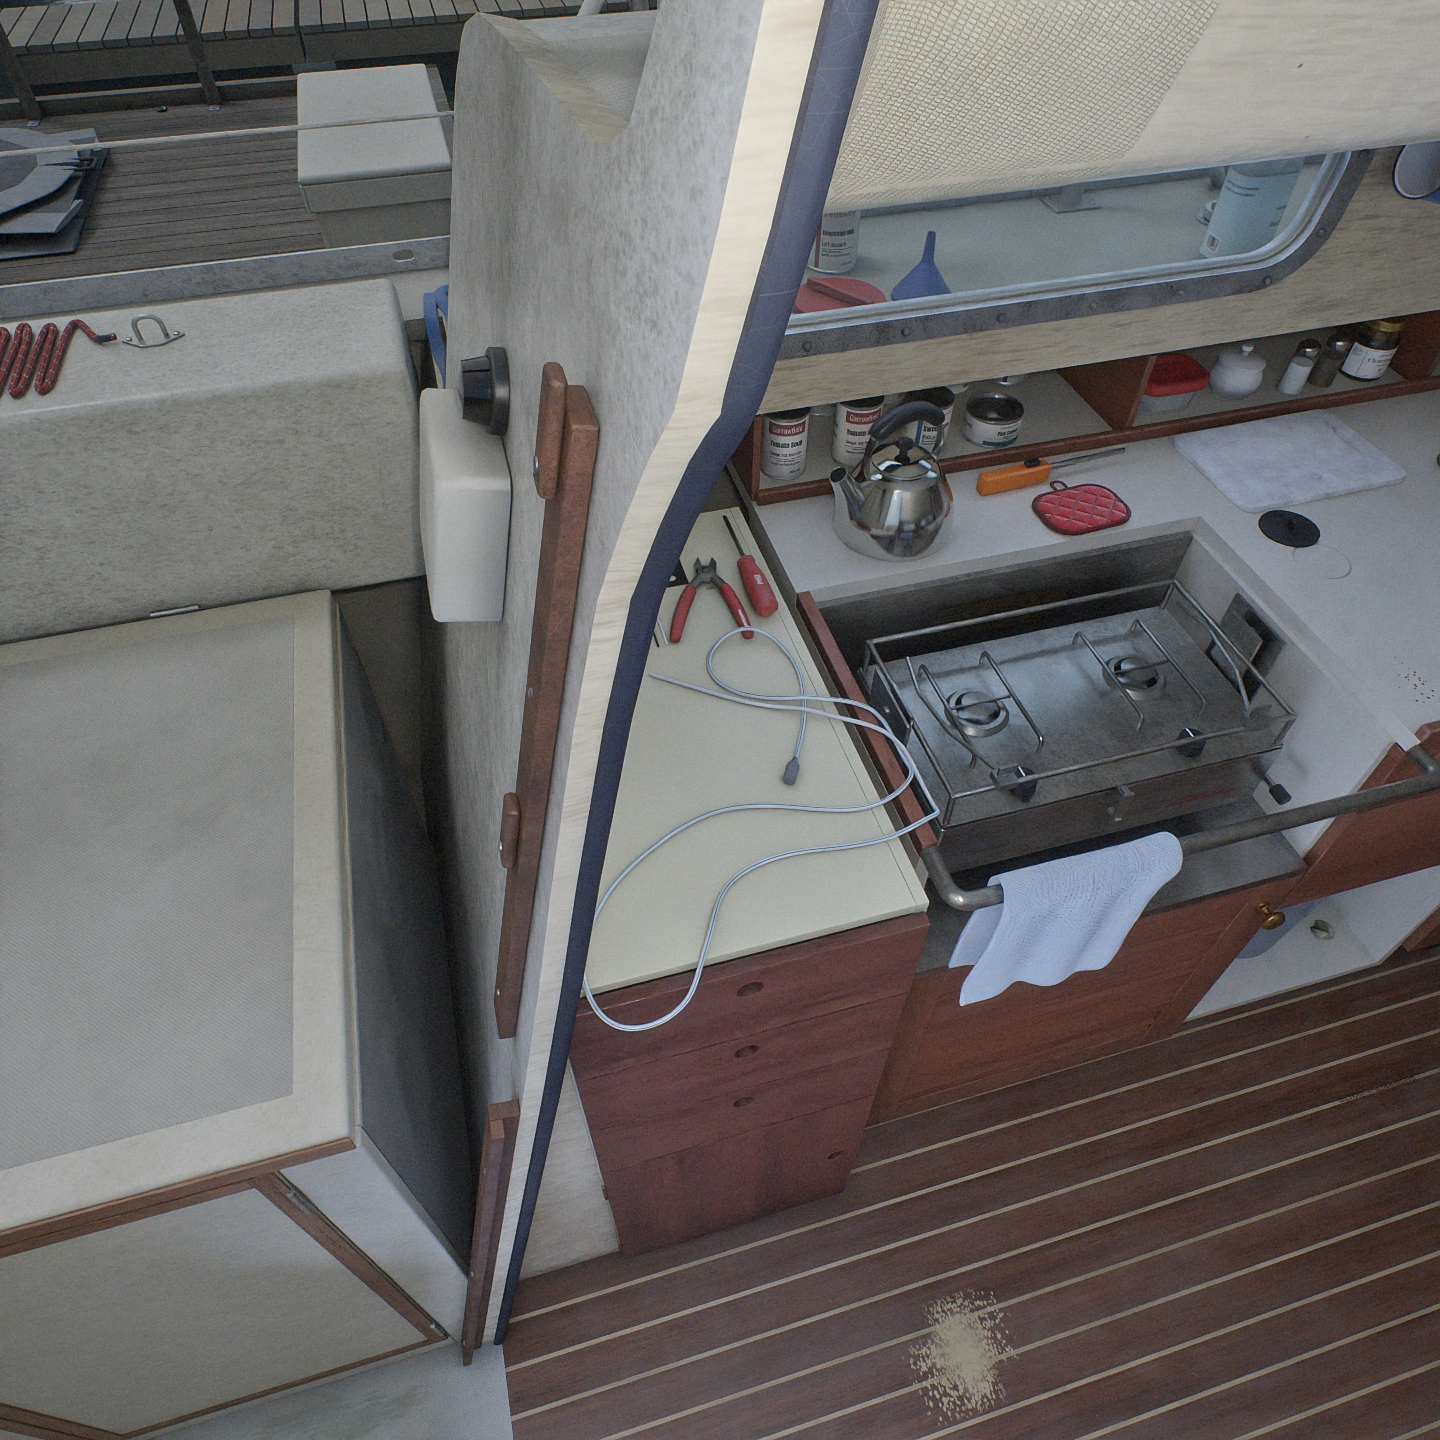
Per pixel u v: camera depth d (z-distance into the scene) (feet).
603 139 1.535
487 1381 4.835
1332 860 4.361
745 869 3.289
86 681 4.049
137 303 4.539
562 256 1.760
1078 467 4.833
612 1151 3.950
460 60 2.921
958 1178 5.459
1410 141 1.693
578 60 2.103
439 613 2.655
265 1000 3.136
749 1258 5.195
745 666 3.933
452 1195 4.253
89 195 14.183
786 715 3.762
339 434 3.948
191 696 3.995
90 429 3.669
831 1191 5.319
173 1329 3.662
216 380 3.726
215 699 3.985
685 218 1.135
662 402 1.256
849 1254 5.208
